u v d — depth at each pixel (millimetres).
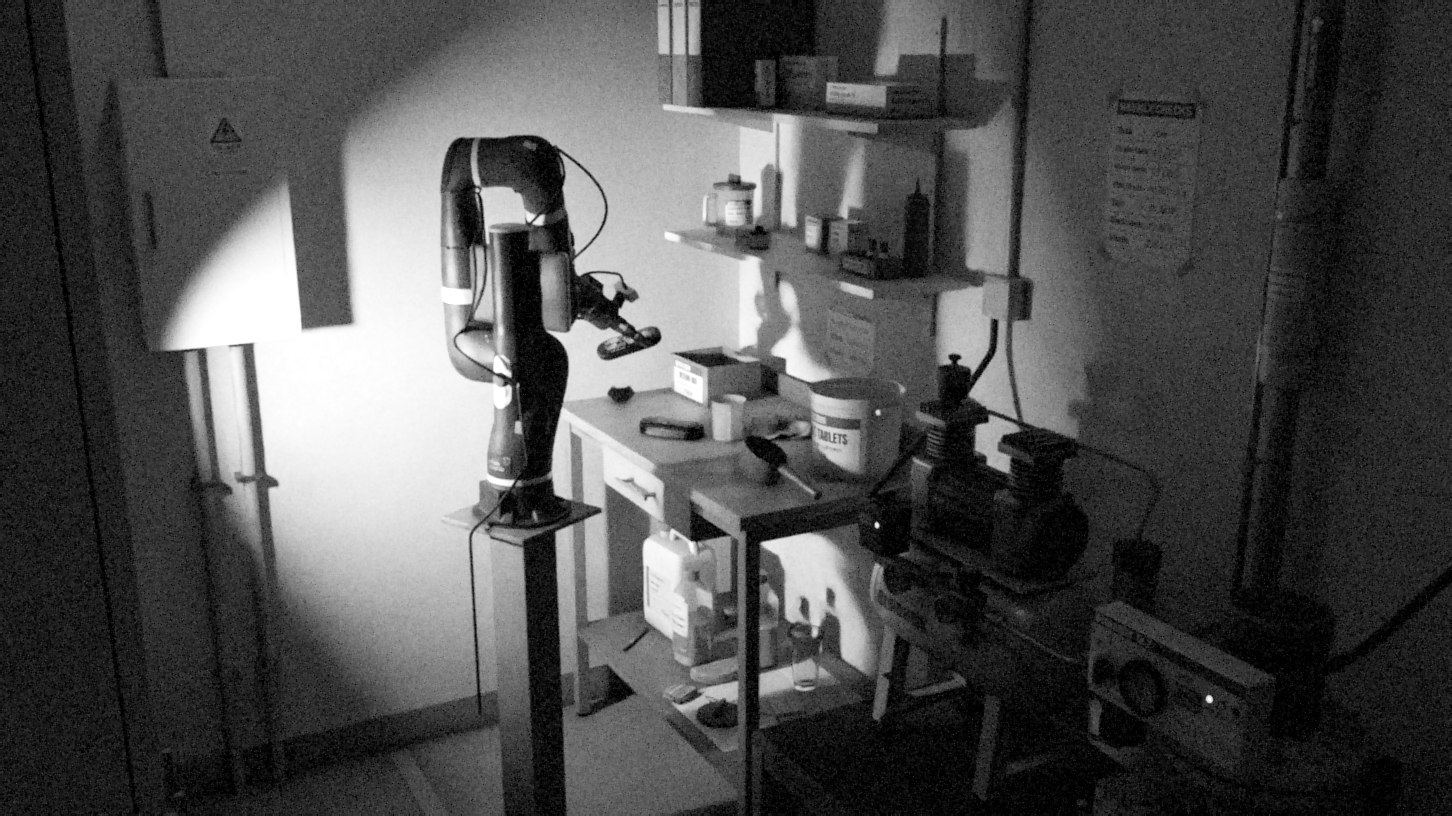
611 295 3630
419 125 3282
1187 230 2360
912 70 2986
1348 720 2037
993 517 2427
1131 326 2509
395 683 3600
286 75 3112
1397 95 1982
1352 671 2182
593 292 3249
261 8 3053
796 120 2939
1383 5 1983
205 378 3186
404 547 3521
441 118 3303
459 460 3536
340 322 3304
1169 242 2399
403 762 3568
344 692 3538
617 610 3872
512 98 3374
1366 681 2161
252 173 3012
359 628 3515
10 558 816
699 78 3193
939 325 3022
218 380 3201
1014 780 2498
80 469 822
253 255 3054
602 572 3819
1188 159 2337
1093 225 2561
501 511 2820
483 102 3342
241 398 3191
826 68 3082
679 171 3638
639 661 3532
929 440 2623
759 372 3585
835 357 3415
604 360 3378
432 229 3357
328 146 3193
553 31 3383
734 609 3791
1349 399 2120
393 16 3193
